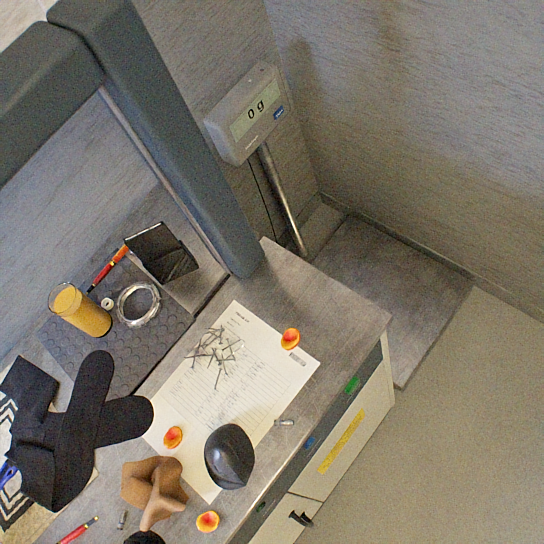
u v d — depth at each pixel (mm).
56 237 1106
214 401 901
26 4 811
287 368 896
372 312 906
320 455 1054
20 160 507
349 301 926
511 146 1082
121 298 1027
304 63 1347
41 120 504
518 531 1343
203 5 1105
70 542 842
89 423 933
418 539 1400
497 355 1581
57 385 992
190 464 859
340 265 1770
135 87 575
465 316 1663
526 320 1606
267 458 834
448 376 1590
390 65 1135
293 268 984
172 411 910
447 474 1461
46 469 903
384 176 1547
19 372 1020
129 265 1077
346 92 1330
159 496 779
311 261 1827
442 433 1517
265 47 1331
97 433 923
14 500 897
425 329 1596
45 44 494
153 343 978
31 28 517
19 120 485
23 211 1009
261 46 1317
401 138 1334
